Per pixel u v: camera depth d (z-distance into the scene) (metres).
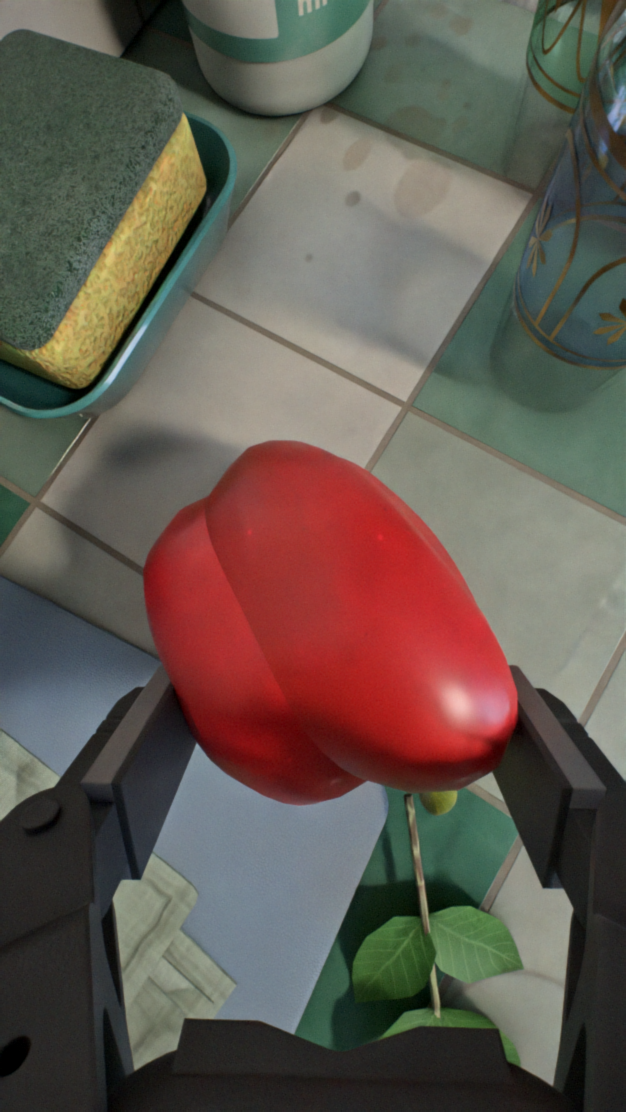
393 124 0.176
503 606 0.144
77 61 0.134
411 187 0.171
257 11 0.147
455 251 0.165
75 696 0.146
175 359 0.167
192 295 0.171
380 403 0.158
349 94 0.180
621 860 0.056
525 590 0.144
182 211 0.152
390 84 0.180
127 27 0.188
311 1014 0.129
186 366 0.166
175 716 0.094
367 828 0.133
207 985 0.129
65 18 0.168
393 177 0.173
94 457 0.163
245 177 0.178
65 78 0.133
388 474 0.154
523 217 0.166
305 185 0.175
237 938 0.131
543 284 0.108
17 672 0.149
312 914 0.131
